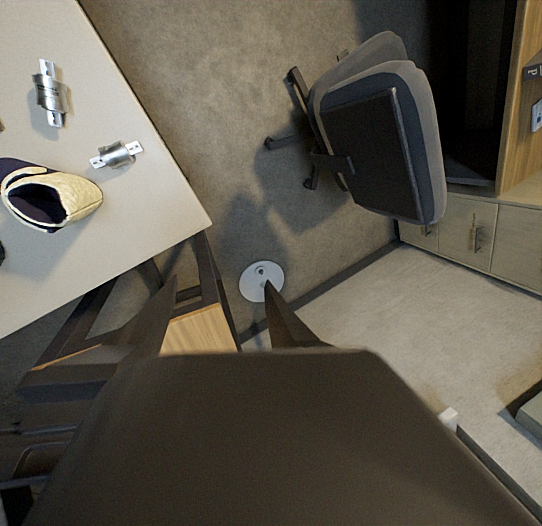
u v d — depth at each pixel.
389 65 0.443
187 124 1.091
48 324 1.231
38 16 0.254
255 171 1.285
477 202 1.131
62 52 0.271
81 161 0.316
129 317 1.370
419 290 1.418
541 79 0.778
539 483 0.707
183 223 0.394
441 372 1.035
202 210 0.397
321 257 1.693
